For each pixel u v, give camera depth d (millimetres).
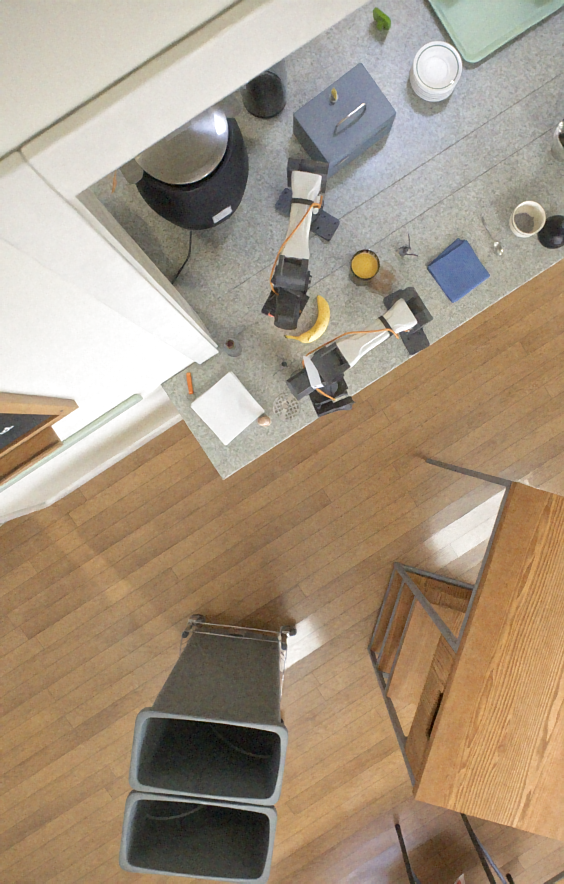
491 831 2564
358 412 2445
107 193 1497
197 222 1393
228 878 1635
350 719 2519
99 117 417
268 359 1531
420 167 1512
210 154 1232
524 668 1508
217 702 1724
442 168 1513
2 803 2504
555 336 2446
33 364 838
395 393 2444
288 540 2468
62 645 2471
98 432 1635
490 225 1525
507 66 1502
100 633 2472
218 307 1520
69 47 365
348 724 2521
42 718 2487
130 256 697
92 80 402
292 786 2530
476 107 1506
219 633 2304
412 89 1500
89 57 382
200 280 1515
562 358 2452
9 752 2492
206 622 2480
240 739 1898
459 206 1520
